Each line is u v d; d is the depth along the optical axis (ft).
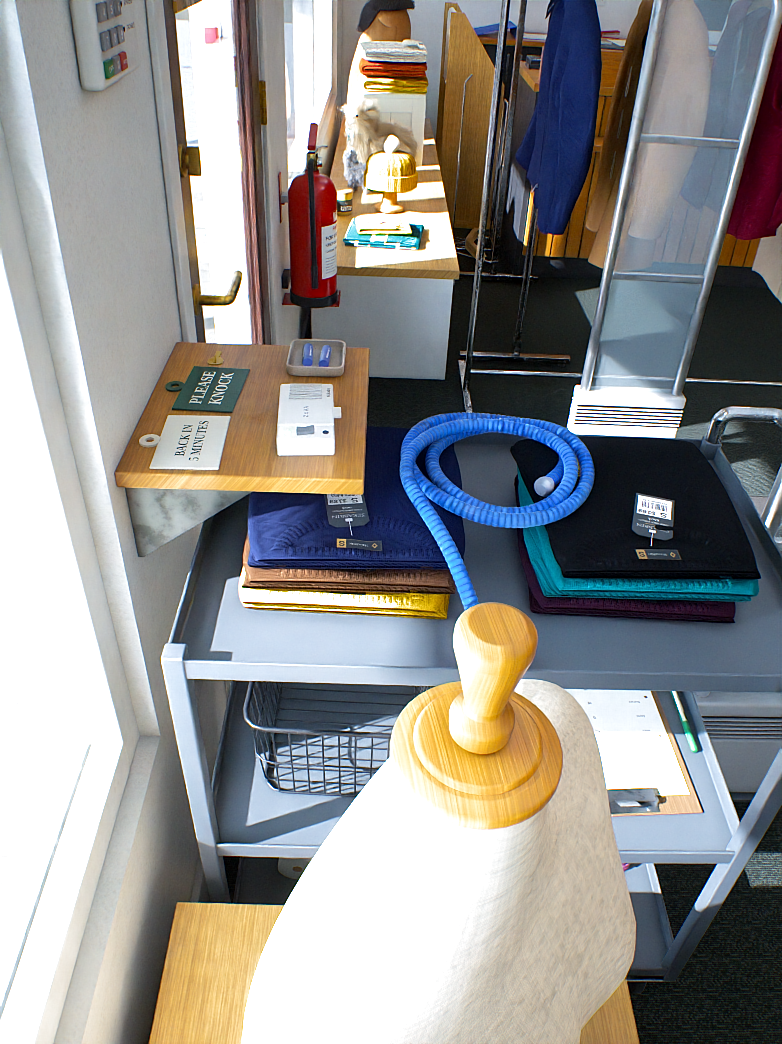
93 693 3.448
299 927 1.541
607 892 1.833
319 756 4.054
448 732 1.431
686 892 5.278
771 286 9.594
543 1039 1.565
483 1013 1.446
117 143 2.977
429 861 1.440
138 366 3.377
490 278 13.543
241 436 3.329
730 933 5.064
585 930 1.735
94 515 3.115
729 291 13.782
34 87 2.231
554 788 1.392
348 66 18.291
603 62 11.767
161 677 3.924
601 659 3.054
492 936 1.461
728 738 5.480
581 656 3.063
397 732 1.464
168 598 4.023
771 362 11.645
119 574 3.298
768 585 3.425
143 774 3.757
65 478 2.867
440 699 1.496
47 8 2.283
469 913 1.447
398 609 3.154
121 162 3.035
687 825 3.834
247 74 5.950
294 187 7.737
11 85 2.200
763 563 3.540
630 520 3.287
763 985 4.809
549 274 13.904
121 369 3.149
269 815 3.801
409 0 14.319
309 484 3.126
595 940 1.770
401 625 3.158
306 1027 1.380
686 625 3.215
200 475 3.104
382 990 1.394
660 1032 4.588
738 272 13.853
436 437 3.527
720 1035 4.579
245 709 3.591
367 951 1.436
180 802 4.398
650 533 3.196
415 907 1.453
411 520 3.197
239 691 4.384
